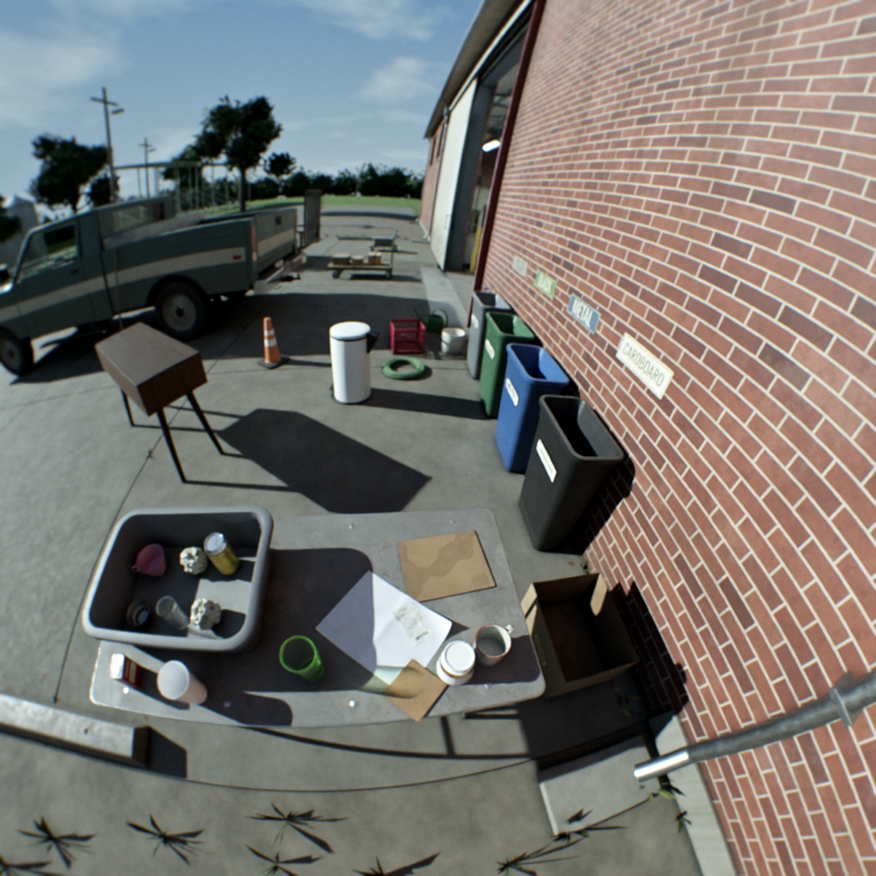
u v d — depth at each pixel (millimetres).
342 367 2408
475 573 959
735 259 891
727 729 946
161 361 1351
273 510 1785
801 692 707
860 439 603
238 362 2836
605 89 1235
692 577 1205
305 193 4749
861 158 361
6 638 593
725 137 739
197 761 808
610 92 1208
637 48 885
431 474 2261
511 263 2944
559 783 1086
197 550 726
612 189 1433
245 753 918
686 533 1242
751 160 689
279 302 4166
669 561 1330
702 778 988
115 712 756
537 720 1310
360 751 1075
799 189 582
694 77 713
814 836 468
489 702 715
